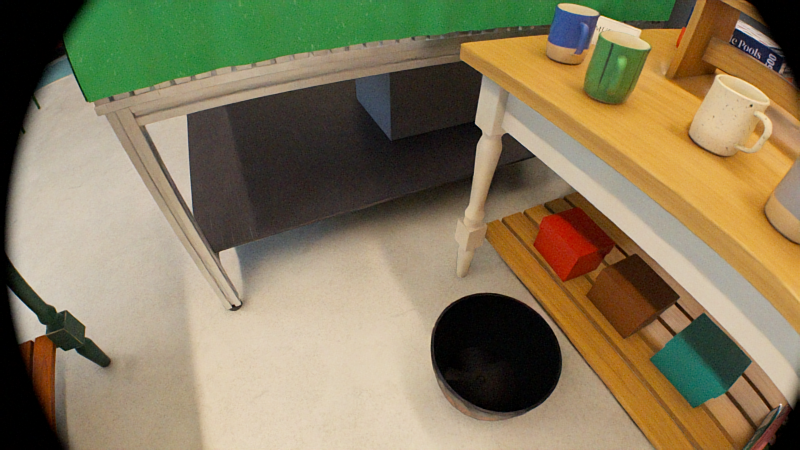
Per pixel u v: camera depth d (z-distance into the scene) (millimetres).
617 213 565
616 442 871
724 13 567
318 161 1242
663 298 782
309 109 1488
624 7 917
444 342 961
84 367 929
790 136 539
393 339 1055
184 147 1686
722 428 690
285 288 1161
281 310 1105
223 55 597
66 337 781
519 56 658
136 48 513
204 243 879
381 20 682
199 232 874
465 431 889
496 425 901
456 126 1434
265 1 565
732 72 592
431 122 1372
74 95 2137
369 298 1147
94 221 1330
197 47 563
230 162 1225
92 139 1742
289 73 687
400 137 1355
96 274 1157
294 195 1118
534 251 1017
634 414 716
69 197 1424
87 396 873
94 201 1410
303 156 1260
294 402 920
